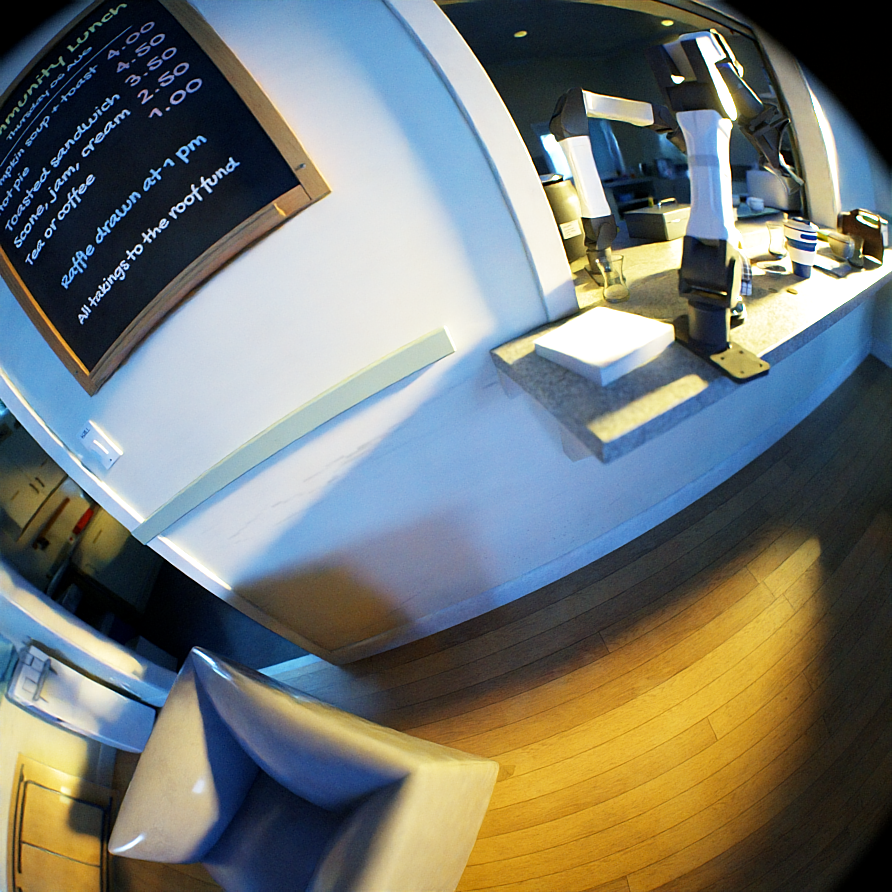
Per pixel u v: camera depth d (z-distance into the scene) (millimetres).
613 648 881
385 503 812
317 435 671
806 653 463
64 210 263
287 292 488
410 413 671
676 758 560
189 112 237
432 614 1168
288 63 222
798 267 272
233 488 719
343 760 392
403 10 156
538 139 2608
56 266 323
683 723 613
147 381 528
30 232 254
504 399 677
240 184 347
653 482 921
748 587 717
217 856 494
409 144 352
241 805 597
